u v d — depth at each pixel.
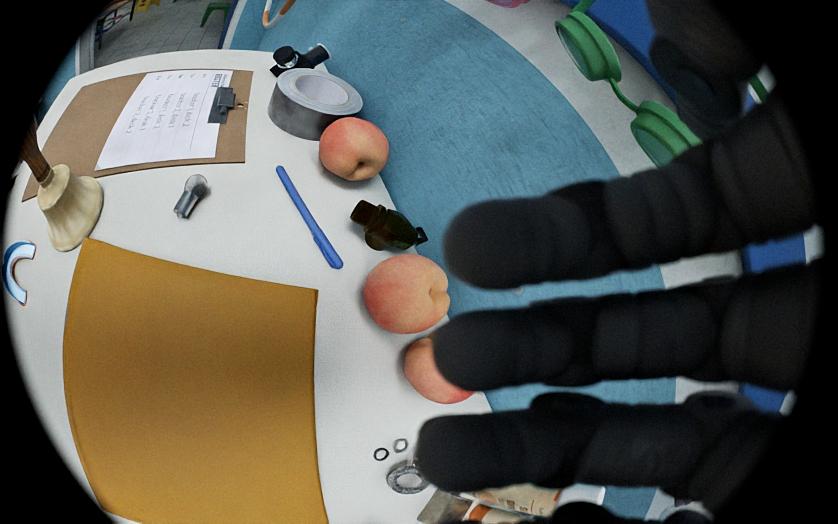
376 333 0.231
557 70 0.139
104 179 0.091
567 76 0.136
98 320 0.069
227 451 0.100
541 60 0.144
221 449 0.098
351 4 0.265
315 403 0.168
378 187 0.310
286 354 0.164
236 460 0.100
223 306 0.147
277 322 0.170
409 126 0.272
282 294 0.181
